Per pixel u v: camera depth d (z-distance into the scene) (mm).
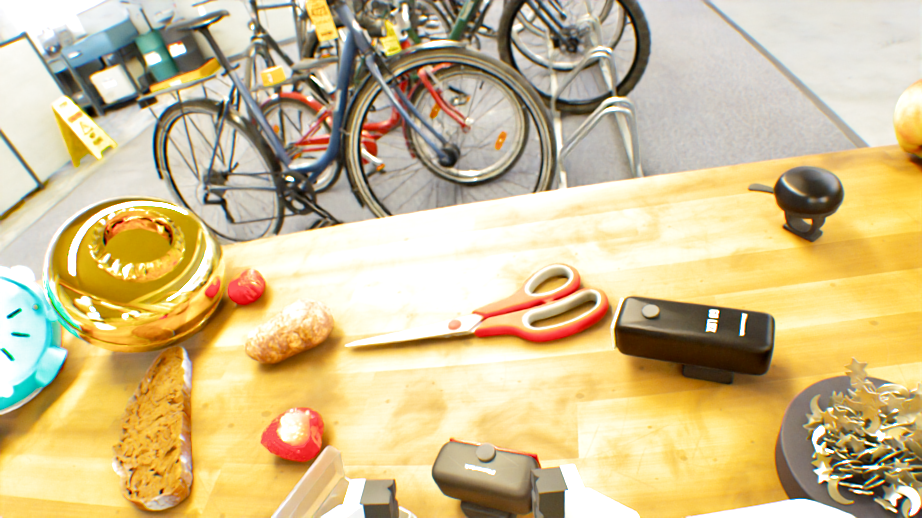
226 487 354
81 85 5954
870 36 2439
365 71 2603
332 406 392
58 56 5683
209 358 474
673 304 330
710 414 308
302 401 404
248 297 508
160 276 464
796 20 2822
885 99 1944
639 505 277
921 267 342
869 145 1737
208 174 2000
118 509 359
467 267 482
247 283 507
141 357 503
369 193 1788
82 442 426
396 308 463
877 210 399
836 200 358
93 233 451
